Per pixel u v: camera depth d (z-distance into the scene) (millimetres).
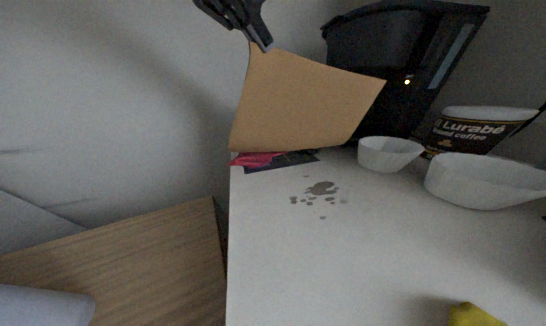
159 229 297
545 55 259
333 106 226
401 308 110
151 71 367
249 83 230
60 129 395
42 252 263
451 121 267
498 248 146
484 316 98
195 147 529
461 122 255
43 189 486
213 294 198
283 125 252
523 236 156
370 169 292
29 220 480
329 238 163
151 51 345
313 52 432
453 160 235
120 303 193
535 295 113
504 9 284
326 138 245
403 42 253
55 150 423
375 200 214
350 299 116
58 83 339
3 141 380
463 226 170
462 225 171
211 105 453
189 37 346
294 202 217
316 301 115
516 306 108
